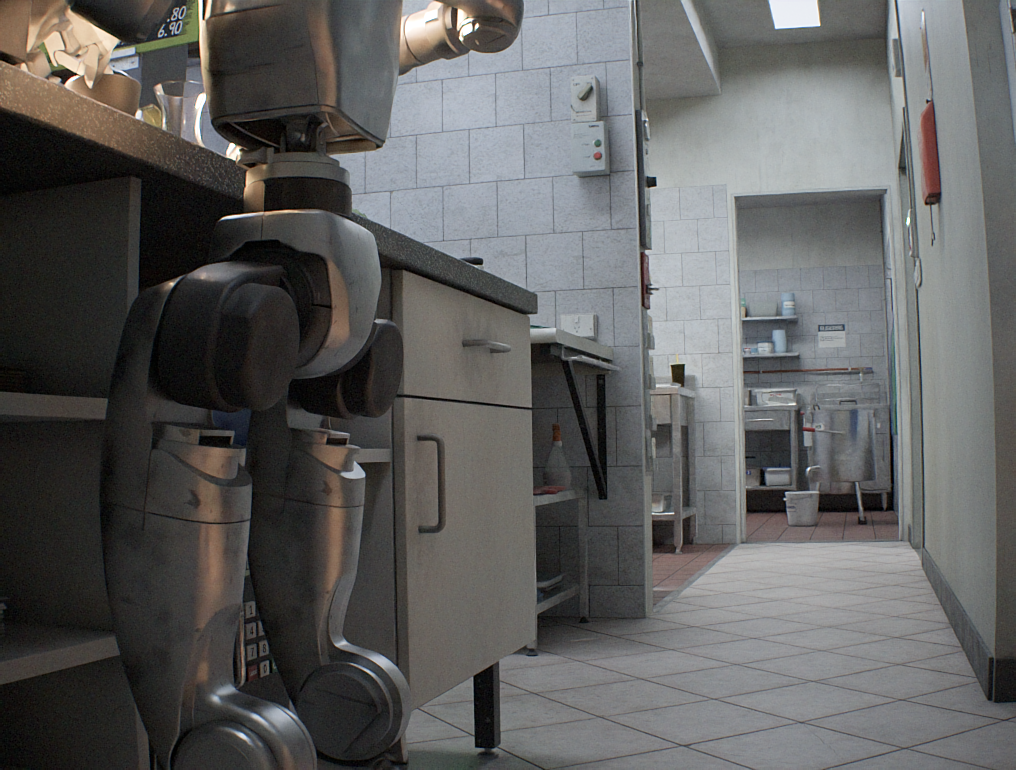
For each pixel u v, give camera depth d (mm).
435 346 1733
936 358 4111
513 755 2155
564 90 4065
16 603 1048
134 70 2358
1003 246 2404
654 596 4474
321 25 848
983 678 2474
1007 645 2363
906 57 4692
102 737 1014
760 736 2225
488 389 1971
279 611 1011
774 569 5295
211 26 861
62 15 937
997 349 2400
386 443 1612
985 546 2595
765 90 6835
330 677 987
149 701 785
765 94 6834
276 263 868
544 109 4083
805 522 7973
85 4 749
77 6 752
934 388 4268
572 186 4041
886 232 9009
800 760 2029
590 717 2455
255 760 761
